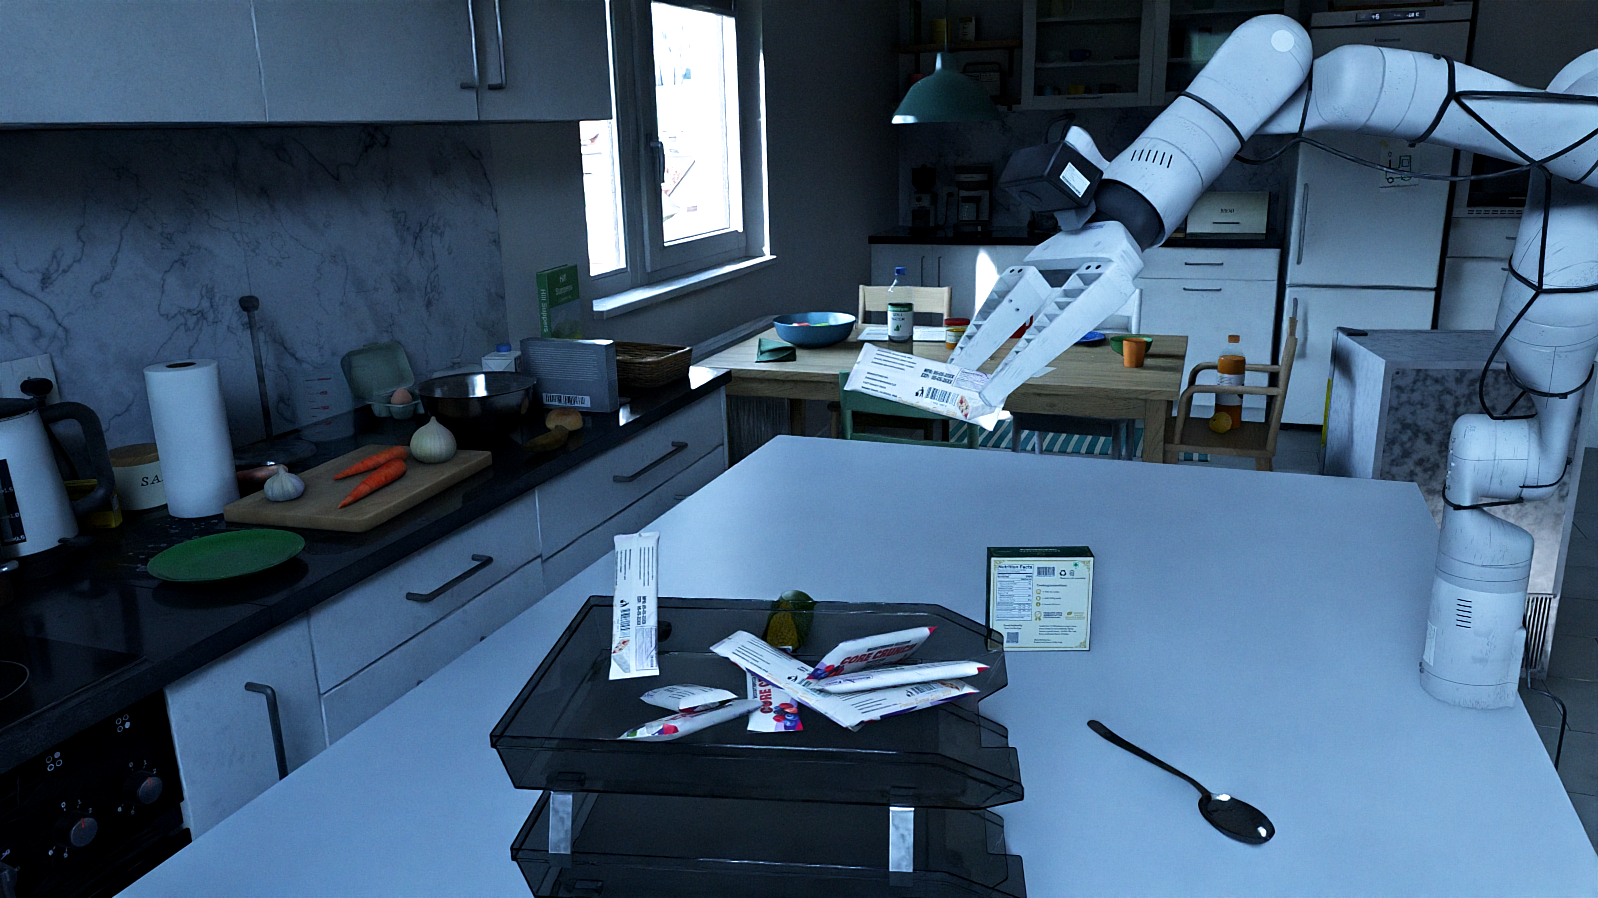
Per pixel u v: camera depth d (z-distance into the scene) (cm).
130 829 124.5
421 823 112.7
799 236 486.7
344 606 153.7
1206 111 90.1
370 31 185.8
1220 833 108.0
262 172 209.7
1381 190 491.0
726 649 96.2
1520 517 285.9
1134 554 177.6
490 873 104.8
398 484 178.2
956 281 576.0
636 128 365.6
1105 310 83.9
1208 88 90.6
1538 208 105.1
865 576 171.6
